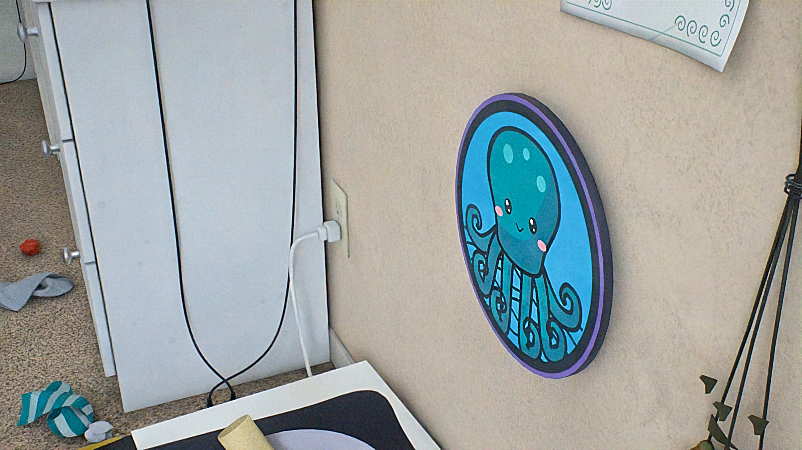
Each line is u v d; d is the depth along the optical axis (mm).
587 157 765
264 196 1457
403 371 1317
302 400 1287
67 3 1219
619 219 738
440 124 1035
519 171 838
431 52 1022
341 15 1285
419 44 1049
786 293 581
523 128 816
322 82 1428
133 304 1442
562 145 759
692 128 635
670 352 707
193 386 1552
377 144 1244
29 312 1812
